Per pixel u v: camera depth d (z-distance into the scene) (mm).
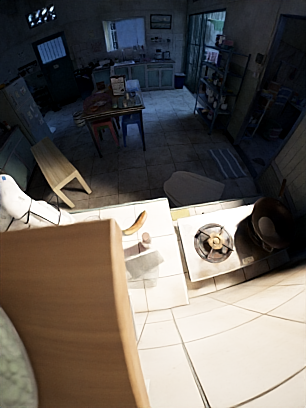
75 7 1429
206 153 2178
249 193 1811
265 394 50
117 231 77
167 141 2316
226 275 755
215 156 2136
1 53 1566
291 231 661
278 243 658
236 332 207
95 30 2095
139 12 1891
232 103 1981
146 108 2941
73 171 1436
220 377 98
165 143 2290
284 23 597
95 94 1432
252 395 55
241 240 762
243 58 1346
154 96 3309
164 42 2586
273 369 77
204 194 1787
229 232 785
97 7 1581
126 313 57
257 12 715
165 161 2084
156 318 437
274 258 781
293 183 1142
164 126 2546
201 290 721
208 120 2450
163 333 292
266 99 1847
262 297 354
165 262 660
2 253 61
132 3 1657
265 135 2400
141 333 305
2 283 52
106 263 63
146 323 389
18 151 1617
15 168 1565
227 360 129
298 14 395
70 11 1475
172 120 2659
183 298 575
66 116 2998
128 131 2482
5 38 1318
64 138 2493
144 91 3524
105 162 2097
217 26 2101
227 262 705
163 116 2741
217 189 1809
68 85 3218
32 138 1844
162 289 598
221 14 1922
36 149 1694
